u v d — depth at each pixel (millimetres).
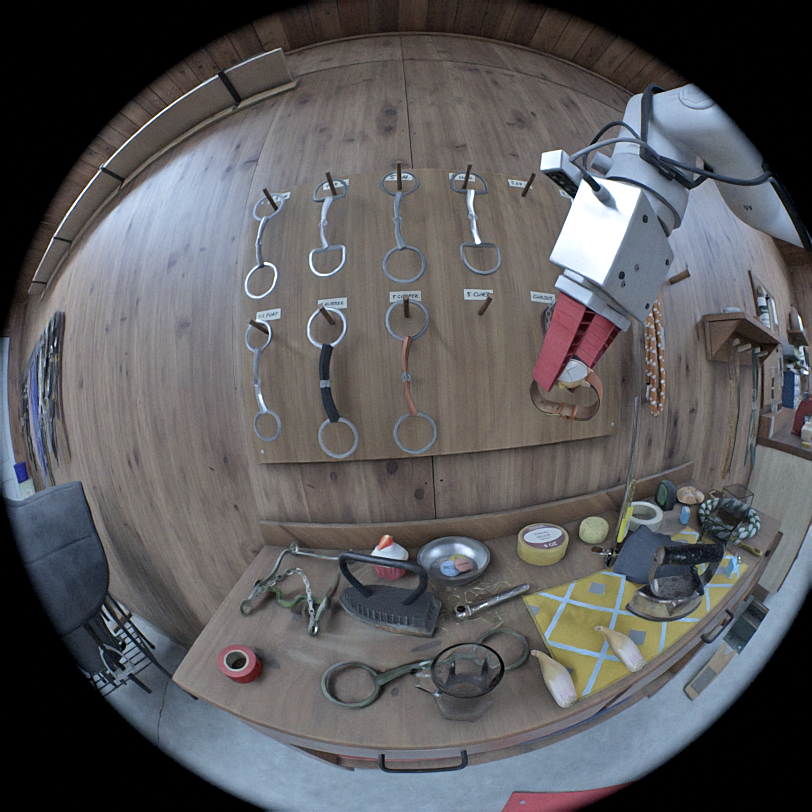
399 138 417
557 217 446
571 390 234
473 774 248
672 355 524
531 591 357
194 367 474
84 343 411
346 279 452
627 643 172
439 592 387
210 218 417
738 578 152
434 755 144
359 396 484
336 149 414
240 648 208
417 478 531
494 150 430
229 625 258
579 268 144
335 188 418
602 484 559
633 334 511
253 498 523
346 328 424
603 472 555
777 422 527
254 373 423
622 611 248
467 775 246
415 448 502
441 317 471
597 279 135
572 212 137
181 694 308
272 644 247
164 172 344
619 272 129
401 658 253
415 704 178
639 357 519
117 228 353
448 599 368
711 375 542
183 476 508
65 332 374
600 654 192
